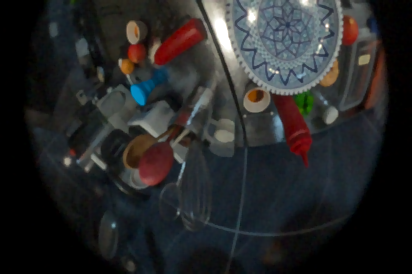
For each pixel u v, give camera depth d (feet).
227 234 0.414
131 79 1.449
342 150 0.298
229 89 0.980
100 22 1.238
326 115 0.538
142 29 0.762
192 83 1.083
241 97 0.983
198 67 0.958
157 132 0.935
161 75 1.166
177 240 0.422
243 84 0.902
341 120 0.439
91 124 0.891
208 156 1.284
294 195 0.417
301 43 0.480
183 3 0.660
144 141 0.515
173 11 0.717
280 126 1.005
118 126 1.218
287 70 0.623
